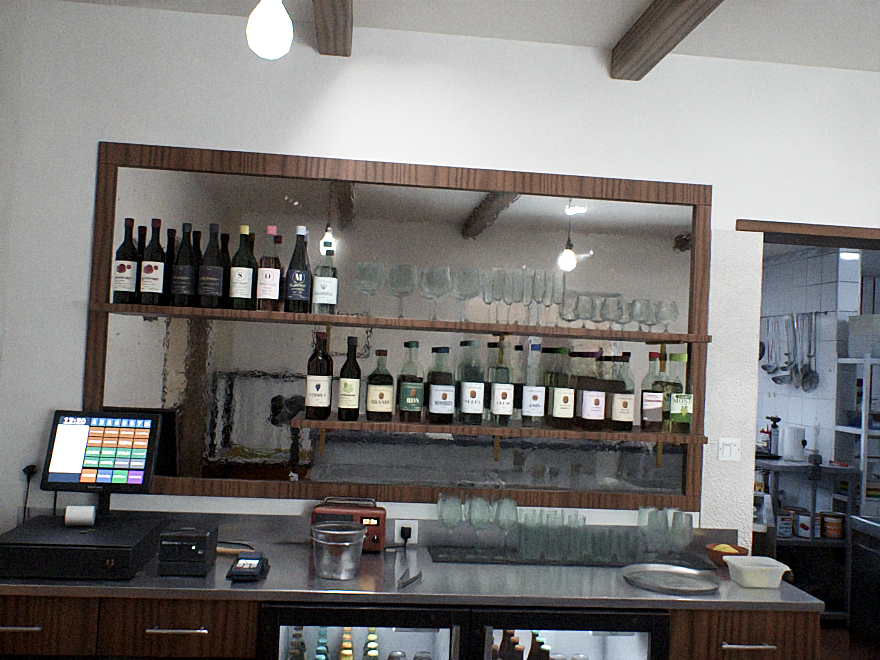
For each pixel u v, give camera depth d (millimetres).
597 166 3232
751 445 3249
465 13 2986
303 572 2675
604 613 2532
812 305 6170
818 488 5964
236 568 2537
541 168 3210
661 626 2547
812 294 6178
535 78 3218
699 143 3275
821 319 6041
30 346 3008
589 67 3240
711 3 2524
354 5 2964
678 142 3267
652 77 3264
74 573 2461
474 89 3193
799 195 3309
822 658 4815
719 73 3291
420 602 2503
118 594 2418
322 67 3139
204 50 3098
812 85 3328
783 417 6500
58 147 3037
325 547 2600
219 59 3102
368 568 2764
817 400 6037
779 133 3308
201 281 2916
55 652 2416
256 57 3116
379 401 2916
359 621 2459
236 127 3101
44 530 2637
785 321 6442
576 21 3007
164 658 3006
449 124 3180
